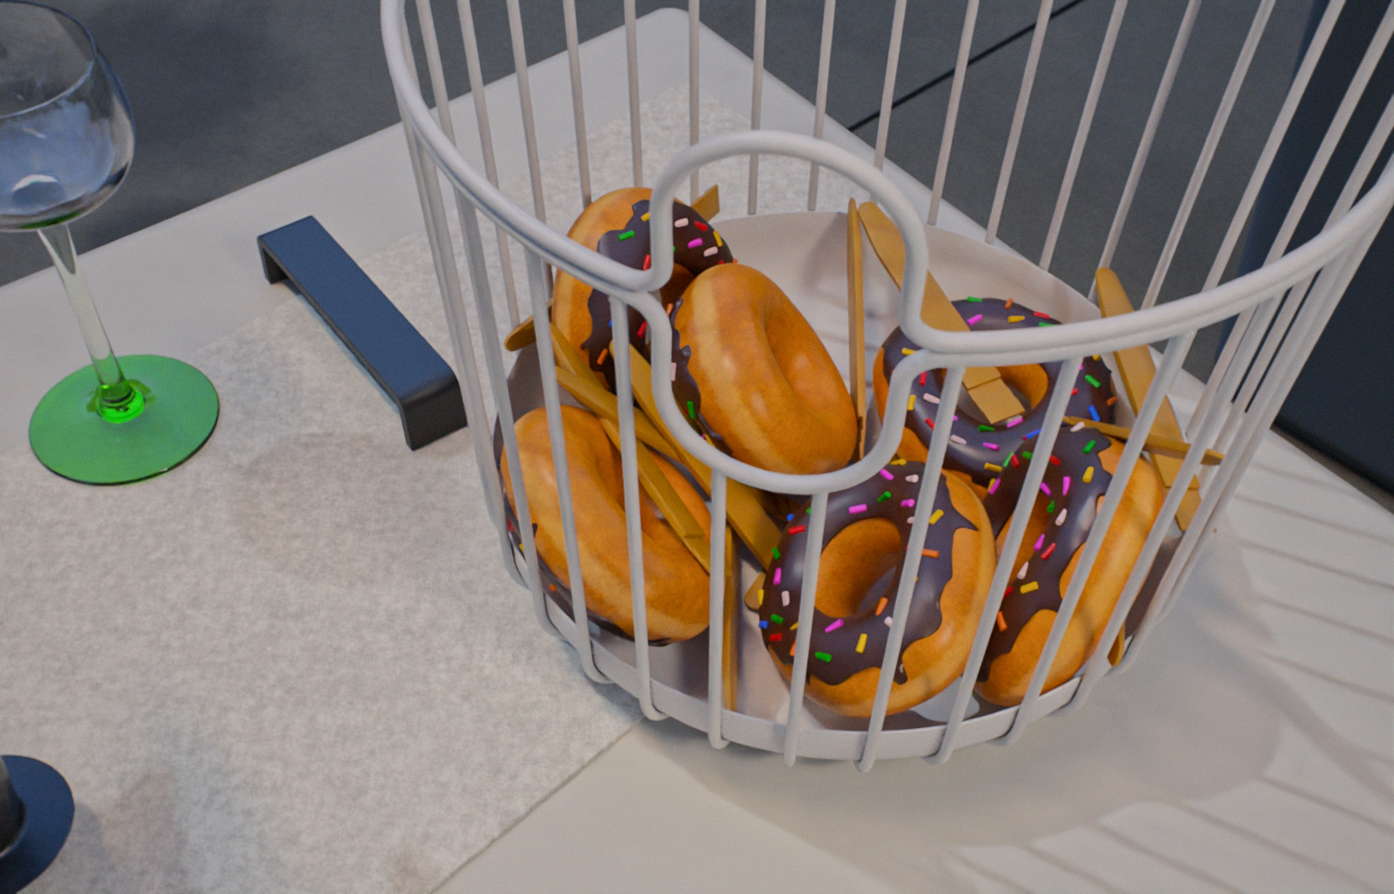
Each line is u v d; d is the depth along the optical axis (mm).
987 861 567
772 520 656
